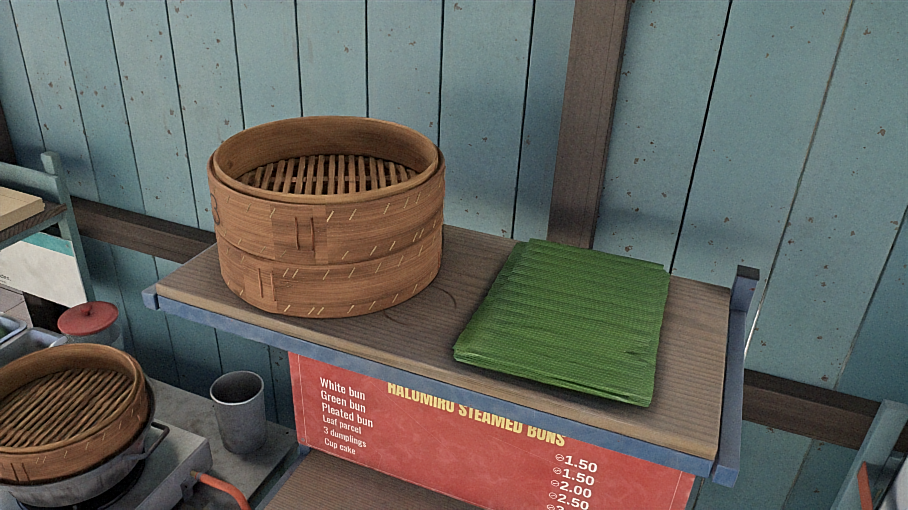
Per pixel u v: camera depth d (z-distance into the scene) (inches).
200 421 56.38
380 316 30.13
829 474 43.80
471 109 41.83
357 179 34.61
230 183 28.34
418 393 43.73
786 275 39.02
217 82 48.21
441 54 41.13
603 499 41.88
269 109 47.55
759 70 34.73
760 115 35.69
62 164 58.65
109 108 53.42
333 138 36.55
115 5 48.57
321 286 28.86
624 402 25.86
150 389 47.24
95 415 44.17
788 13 33.04
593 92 36.80
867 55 32.52
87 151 56.65
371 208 27.73
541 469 42.69
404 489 48.30
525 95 40.36
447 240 36.63
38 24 52.31
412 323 29.78
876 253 36.53
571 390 26.35
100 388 46.52
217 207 29.37
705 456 24.19
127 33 49.31
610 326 28.97
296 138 35.91
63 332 53.39
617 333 28.56
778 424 41.53
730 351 30.09
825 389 41.06
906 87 32.47
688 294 32.93
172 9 46.83
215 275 32.44
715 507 48.56
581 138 38.22
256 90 47.24
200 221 55.20
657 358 28.36
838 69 33.29
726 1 33.86
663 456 24.92
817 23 32.74
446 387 27.45
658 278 32.72
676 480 39.07
